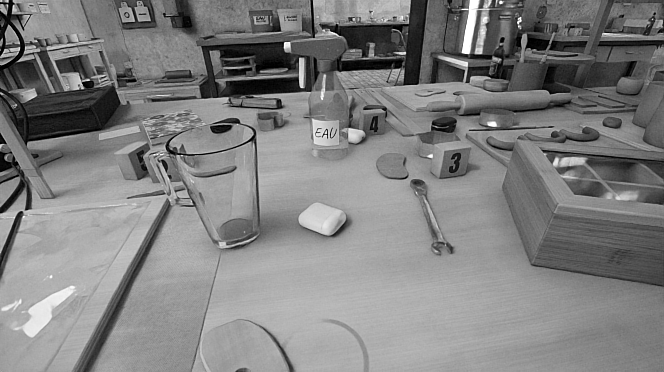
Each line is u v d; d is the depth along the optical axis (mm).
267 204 420
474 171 488
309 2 2209
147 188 467
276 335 247
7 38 3643
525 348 231
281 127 702
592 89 1052
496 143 539
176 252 337
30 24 4014
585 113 736
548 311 258
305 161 538
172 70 2306
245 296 283
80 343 231
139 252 327
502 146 532
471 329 247
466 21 2087
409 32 2677
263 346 232
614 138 590
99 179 498
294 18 2074
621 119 672
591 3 2499
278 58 2378
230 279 302
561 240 281
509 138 585
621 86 987
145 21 2103
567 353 225
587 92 930
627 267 275
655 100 592
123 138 669
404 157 529
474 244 337
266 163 535
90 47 4418
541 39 2217
